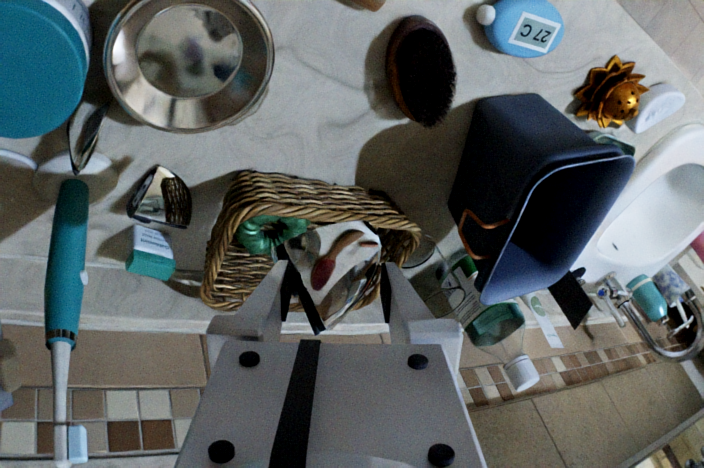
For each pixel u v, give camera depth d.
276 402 0.113
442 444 0.098
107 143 0.368
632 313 0.869
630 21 0.440
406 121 0.460
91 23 0.280
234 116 0.339
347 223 0.258
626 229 1.023
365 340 0.615
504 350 0.750
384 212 0.477
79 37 0.250
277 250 0.251
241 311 0.170
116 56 0.276
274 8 0.330
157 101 0.321
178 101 0.331
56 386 0.250
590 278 0.902
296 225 0.482
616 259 0.889
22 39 0.222
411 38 0.366
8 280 0.398
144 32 0.284
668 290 1.067
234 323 0.151
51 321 0.271
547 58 0.450
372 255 0.234
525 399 0.689
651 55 0.490
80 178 0.361
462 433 0.104
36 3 0.220
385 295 0.208
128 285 0.471
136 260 0.415
